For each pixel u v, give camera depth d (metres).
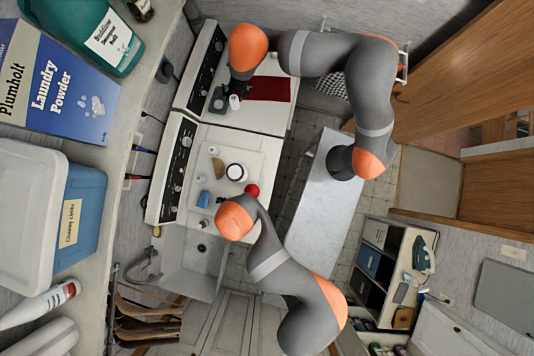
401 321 1.170
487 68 0.657
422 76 0.837
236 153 1.046
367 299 1.435
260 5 0.829
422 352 0.961
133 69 0.469
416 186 1.985
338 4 0.730
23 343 0.325
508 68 0.621
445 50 0.641
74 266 0.440
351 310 1.506
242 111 1.078
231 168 0.892
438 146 2.011
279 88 1.085
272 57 1.081
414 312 1.190
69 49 0.408
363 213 1.967
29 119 0.262
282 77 1.089
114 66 0.412
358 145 0.626
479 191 1.742
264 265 0.437
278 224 1.819
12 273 0.281
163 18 0.478
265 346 1.197
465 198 1.899
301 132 2.002
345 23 0.824
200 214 1.049
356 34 0.382
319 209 1.064
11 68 0.223
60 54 0.289
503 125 1.602
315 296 0.402
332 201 1.067
